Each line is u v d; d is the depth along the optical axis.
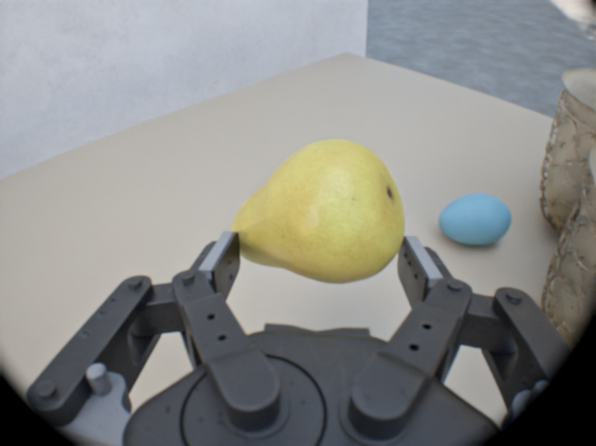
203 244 0.378
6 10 0.570
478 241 0.309
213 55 0.903
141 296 0.099
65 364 0.069
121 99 0.808
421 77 0.722
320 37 1.100
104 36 0.716
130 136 0.626
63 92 0.716
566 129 0.263
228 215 0.414
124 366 0.085
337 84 0.733
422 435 0.052
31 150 0.726
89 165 0.553
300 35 1.047
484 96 0.618
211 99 0.736
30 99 0.678
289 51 1.051
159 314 0.104
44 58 0.659
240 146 0.552
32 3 0.596
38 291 0.335
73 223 0.429
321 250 0.113
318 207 0.113
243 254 0.158
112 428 0.060
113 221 0.426
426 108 0.598
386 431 0.051
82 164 0.558
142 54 0.788
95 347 0.076
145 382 0.251
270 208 0.129
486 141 0.490
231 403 0.055
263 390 0.058
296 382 0.068
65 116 0.742
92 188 0.494
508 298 0.089
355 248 0.112
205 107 0.702
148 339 0.104
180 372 0.258
